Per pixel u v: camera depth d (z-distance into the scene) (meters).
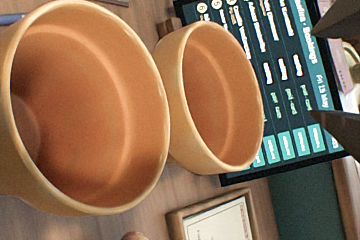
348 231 0.652
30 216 0.380
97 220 0.439
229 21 0.576
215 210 0.573
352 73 2.386
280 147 0.572
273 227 0.720
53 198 0.253
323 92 0.561
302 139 0.567
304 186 0.697
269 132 0.574
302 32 0.562
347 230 0.653
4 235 0.356
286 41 0.566
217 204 0.595
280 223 0.724
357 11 0.115
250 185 0.688
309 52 0.562
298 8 0.562
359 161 0.114
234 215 0.606
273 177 0.726
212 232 0.559
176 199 0.542
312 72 0.562
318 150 0.564
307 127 0.566
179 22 0.578
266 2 0.568
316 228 0.689
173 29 0.567
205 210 0.571
